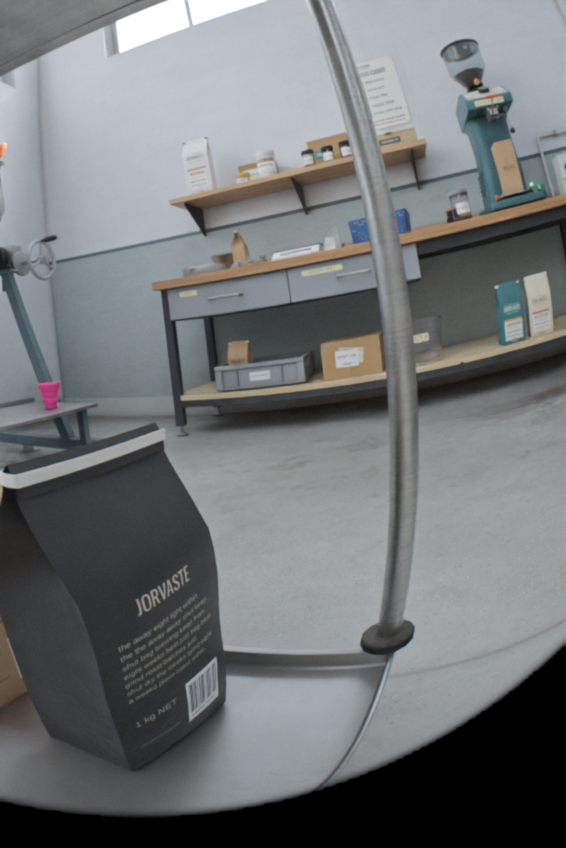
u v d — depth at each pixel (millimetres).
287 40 2702
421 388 2086
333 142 2390
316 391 1902
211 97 2907
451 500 801
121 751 164
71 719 196
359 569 652
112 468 296
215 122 2873
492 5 2054
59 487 259
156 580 244
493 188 1755
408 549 289
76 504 260
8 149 3221
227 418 2438
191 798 98
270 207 2644
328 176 2423
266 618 567
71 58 3512
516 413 1192
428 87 2254
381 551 694
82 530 247
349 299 2360
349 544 770
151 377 2857
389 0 2396
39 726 223
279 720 209
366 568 647
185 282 2224
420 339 1730
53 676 209
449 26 2200
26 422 1493
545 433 911
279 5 2750
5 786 102
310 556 765
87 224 3230
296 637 487
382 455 1291
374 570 629
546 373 1484
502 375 1771
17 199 3207
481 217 1605
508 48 2004
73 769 153
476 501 739
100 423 2723
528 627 239
